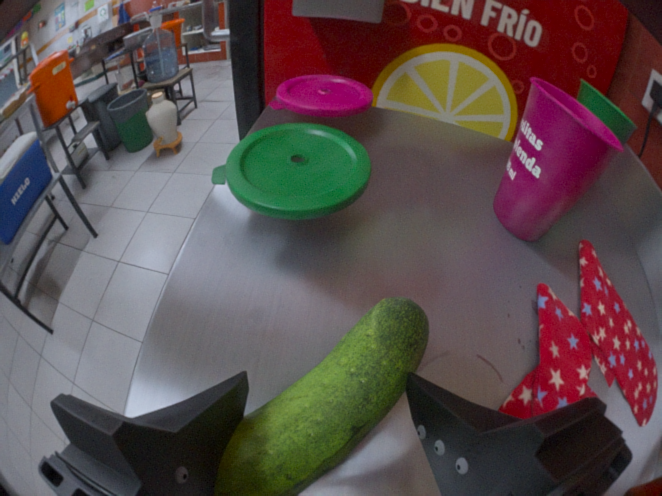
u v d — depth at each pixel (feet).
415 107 1.314
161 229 4.040
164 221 4.144
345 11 0.798
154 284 3.454
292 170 0.585
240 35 1.076
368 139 0.916
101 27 8.100
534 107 0.480
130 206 4.287
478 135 1.057
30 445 1.145
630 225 0.813
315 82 0.911
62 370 2.320
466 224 0.716
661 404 0.287
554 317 0.508
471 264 0.636
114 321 3.008
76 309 2.956
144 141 5.277
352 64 1.178
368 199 0.735
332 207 0.529
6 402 1.307
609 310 0.549
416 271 0.612
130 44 4.520
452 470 0.210
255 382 0.443
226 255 0.595
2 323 2.200
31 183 2.085
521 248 0.684
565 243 0.721
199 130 5.855
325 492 0.331
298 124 0.689
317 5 0.785
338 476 0.351
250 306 0.531
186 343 0.467
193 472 0.187
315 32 1.057
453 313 0.555
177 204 4.389
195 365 0.444
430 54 1.068
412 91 1.245
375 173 0.804
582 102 0.632
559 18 0.669
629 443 0.264
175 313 0.500
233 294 0.542
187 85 7.760
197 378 0.430
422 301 0.568
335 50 1.126
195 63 9.466
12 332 2.234
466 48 0.997
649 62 0.413
